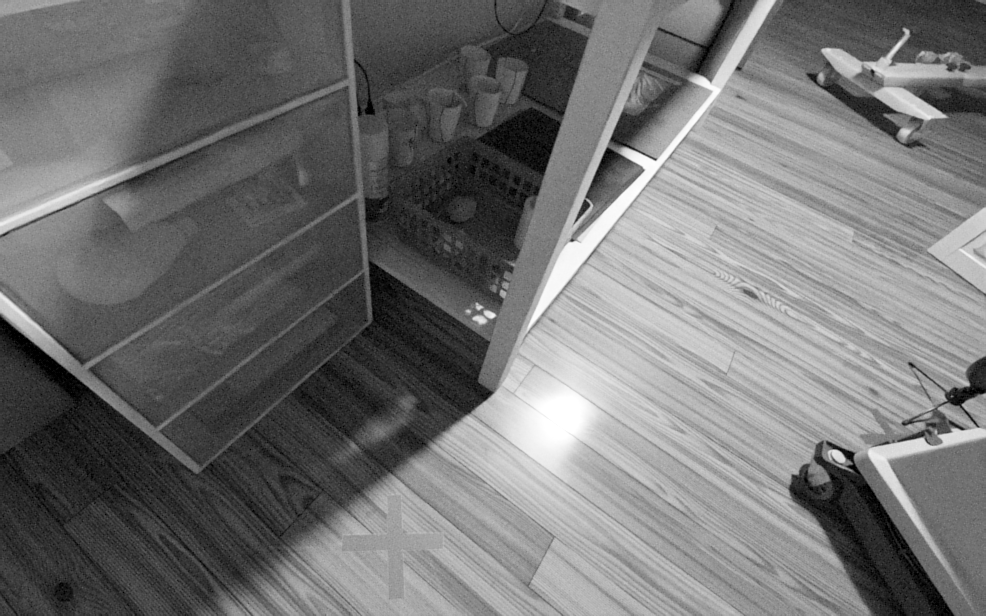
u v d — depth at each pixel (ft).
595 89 1.306
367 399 2.732
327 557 2.199
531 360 3.077
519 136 3.697
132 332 1.543
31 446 2.307
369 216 2.828
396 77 4.128
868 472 2.444
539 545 2.369
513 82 3.886
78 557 2.055
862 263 4.322
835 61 6.585
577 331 3.290
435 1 3.996
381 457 2.532
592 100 1.331
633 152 3.891
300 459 2.462
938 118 5.698
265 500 2.313
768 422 3.046
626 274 3.737
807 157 5.501
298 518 2.285
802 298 3.877
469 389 2.873
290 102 1.551
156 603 1.995
